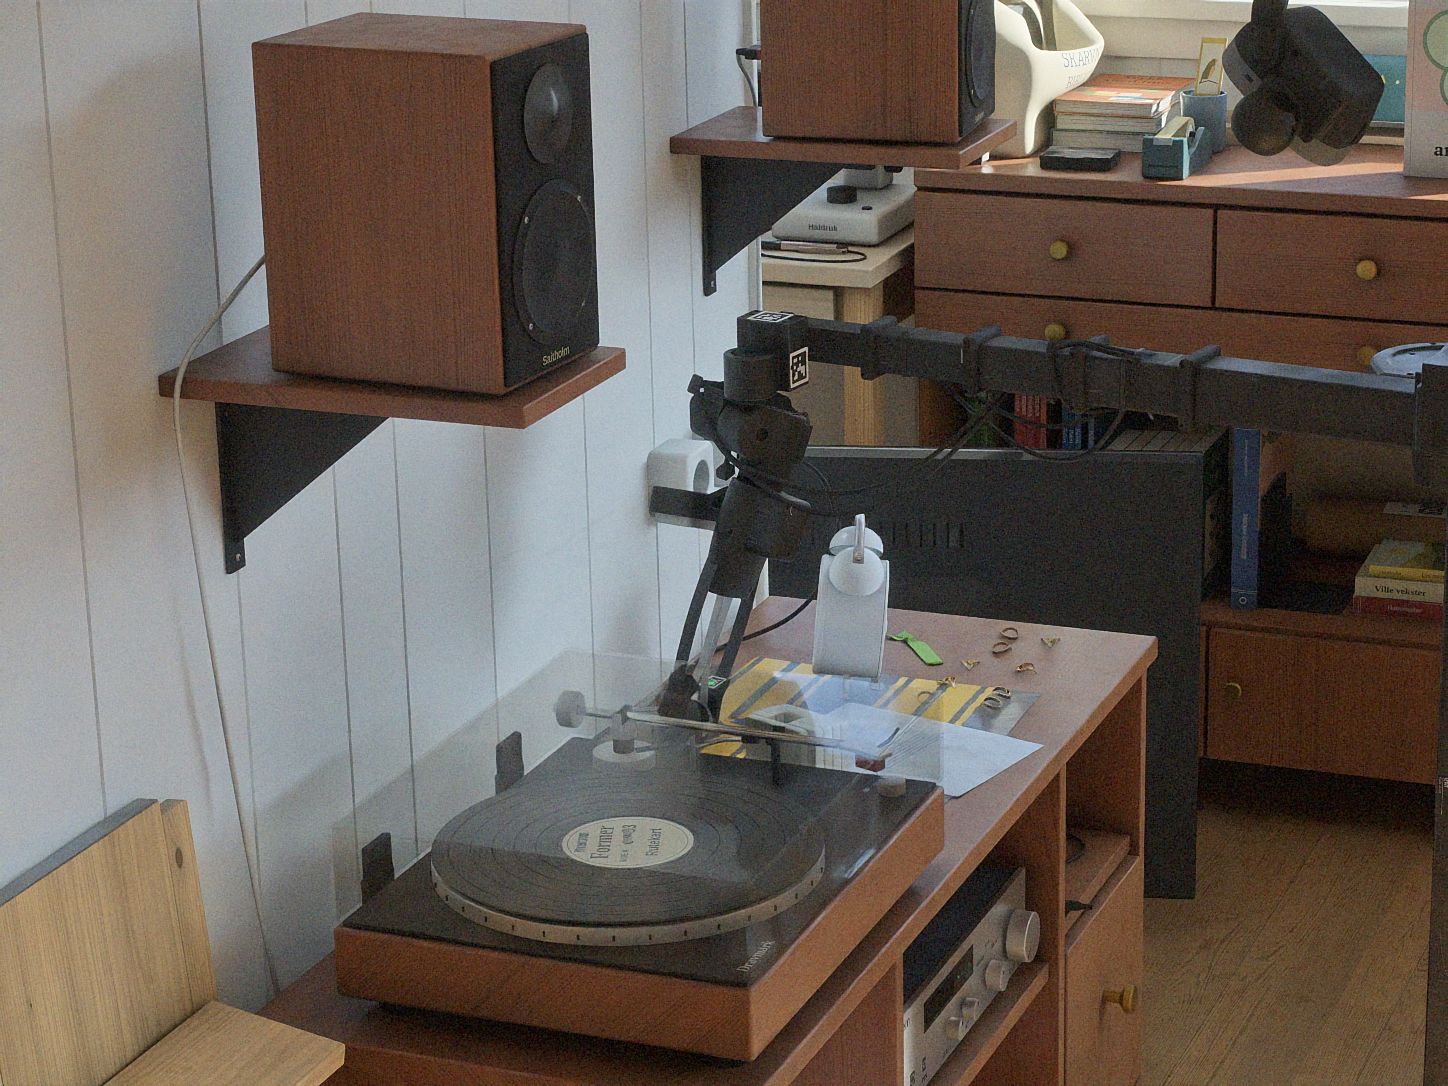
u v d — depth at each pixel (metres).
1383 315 4.225
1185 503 4.020
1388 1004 3.989
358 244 2.353
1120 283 4.344
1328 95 2.497
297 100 2.343
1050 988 3.191
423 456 2.824
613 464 3.182
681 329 3.301
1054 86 4.461
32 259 2.272
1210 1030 3.936
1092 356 2.803
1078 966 3.234
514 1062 2.503
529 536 3.028
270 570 2.607
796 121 3.184
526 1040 2.537
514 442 2.982
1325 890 4.308
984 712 3.168
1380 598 4.443
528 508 3.020
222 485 2.523
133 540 2.422
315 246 2.370
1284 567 4.611
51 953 2.325
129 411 2.401
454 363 2.346
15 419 2.272
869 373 2.913
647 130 3.182
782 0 3.154
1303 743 4.428
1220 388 2.745
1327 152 2.527
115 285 2.369
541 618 3.067
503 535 2.979
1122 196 4.315
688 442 3.284
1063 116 4.497
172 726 2.495
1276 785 4.648
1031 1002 3.203
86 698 2.384
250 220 2.530
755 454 2.907
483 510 2.937
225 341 2.513
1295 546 4.733
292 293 2.389
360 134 2.328
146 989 2.433
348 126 2.330
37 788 2.337
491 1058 2.510
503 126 2.290
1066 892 3.277
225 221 2.497
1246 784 4.654
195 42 2.436
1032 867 3.162
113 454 2.387
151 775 2.474
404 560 2.810
